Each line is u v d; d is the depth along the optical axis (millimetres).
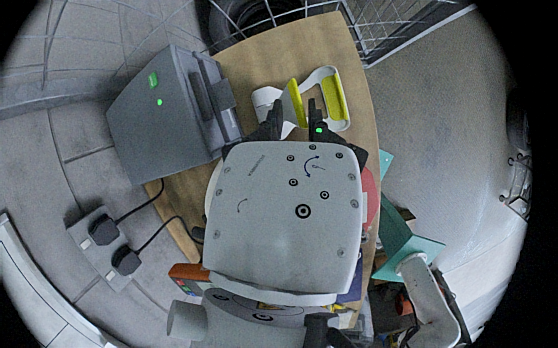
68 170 173
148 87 154
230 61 225
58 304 78
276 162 102
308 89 212
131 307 207
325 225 72
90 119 220
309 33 177
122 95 171
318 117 143
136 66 333
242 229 80
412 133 833
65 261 129
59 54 122
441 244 276
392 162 962
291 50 195
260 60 213
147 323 218
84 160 206
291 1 591
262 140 131
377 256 1130
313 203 80
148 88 155
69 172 174
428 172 869
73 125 184
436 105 678
